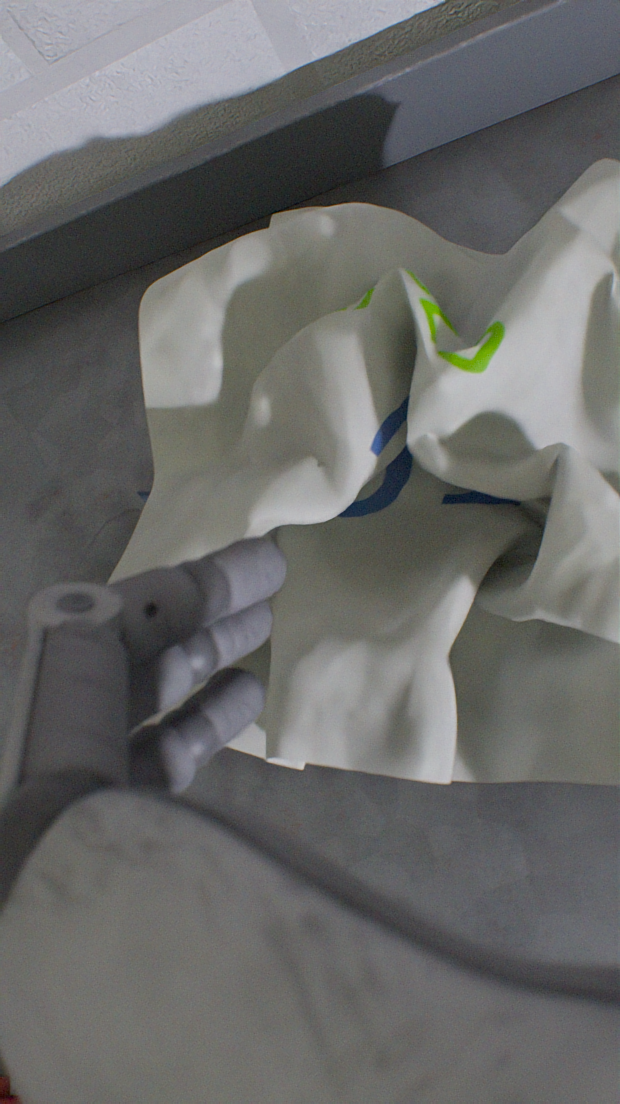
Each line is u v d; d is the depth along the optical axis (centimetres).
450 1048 6.5
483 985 7.0
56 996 8.0
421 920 8.0
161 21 37.1
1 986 8.8
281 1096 6.7
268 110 41.9
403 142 39.4
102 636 13.2
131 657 14.4
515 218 36.7
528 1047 6.3
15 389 47.4
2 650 41.0
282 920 7.5
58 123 41.6
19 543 43.0
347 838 30.5
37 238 43.5
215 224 43.6
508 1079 6.2
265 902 7.7
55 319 48.0
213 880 7.9
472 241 37.2
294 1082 6.6
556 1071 6.1
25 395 46.8
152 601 14.7
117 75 39.3
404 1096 6.4
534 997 6.8
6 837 9.2
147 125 42.1
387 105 37.4
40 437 45.1
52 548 41.9
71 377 45.7
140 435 42.0
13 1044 8.9
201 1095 7.0
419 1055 6.5
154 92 40.4
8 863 9.1
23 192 45.6
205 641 17.5
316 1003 6.9
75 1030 7.8
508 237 36.5
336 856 30.5
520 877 27.6
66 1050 8.0
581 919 26.5
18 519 43.7
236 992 7.1
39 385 46.6
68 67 38.8
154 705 16.3
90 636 13.0
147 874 8.0
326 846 30.8
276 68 39.7
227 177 40.6
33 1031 8.4
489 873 28.1
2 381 48.1
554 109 37.8
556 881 27.1
